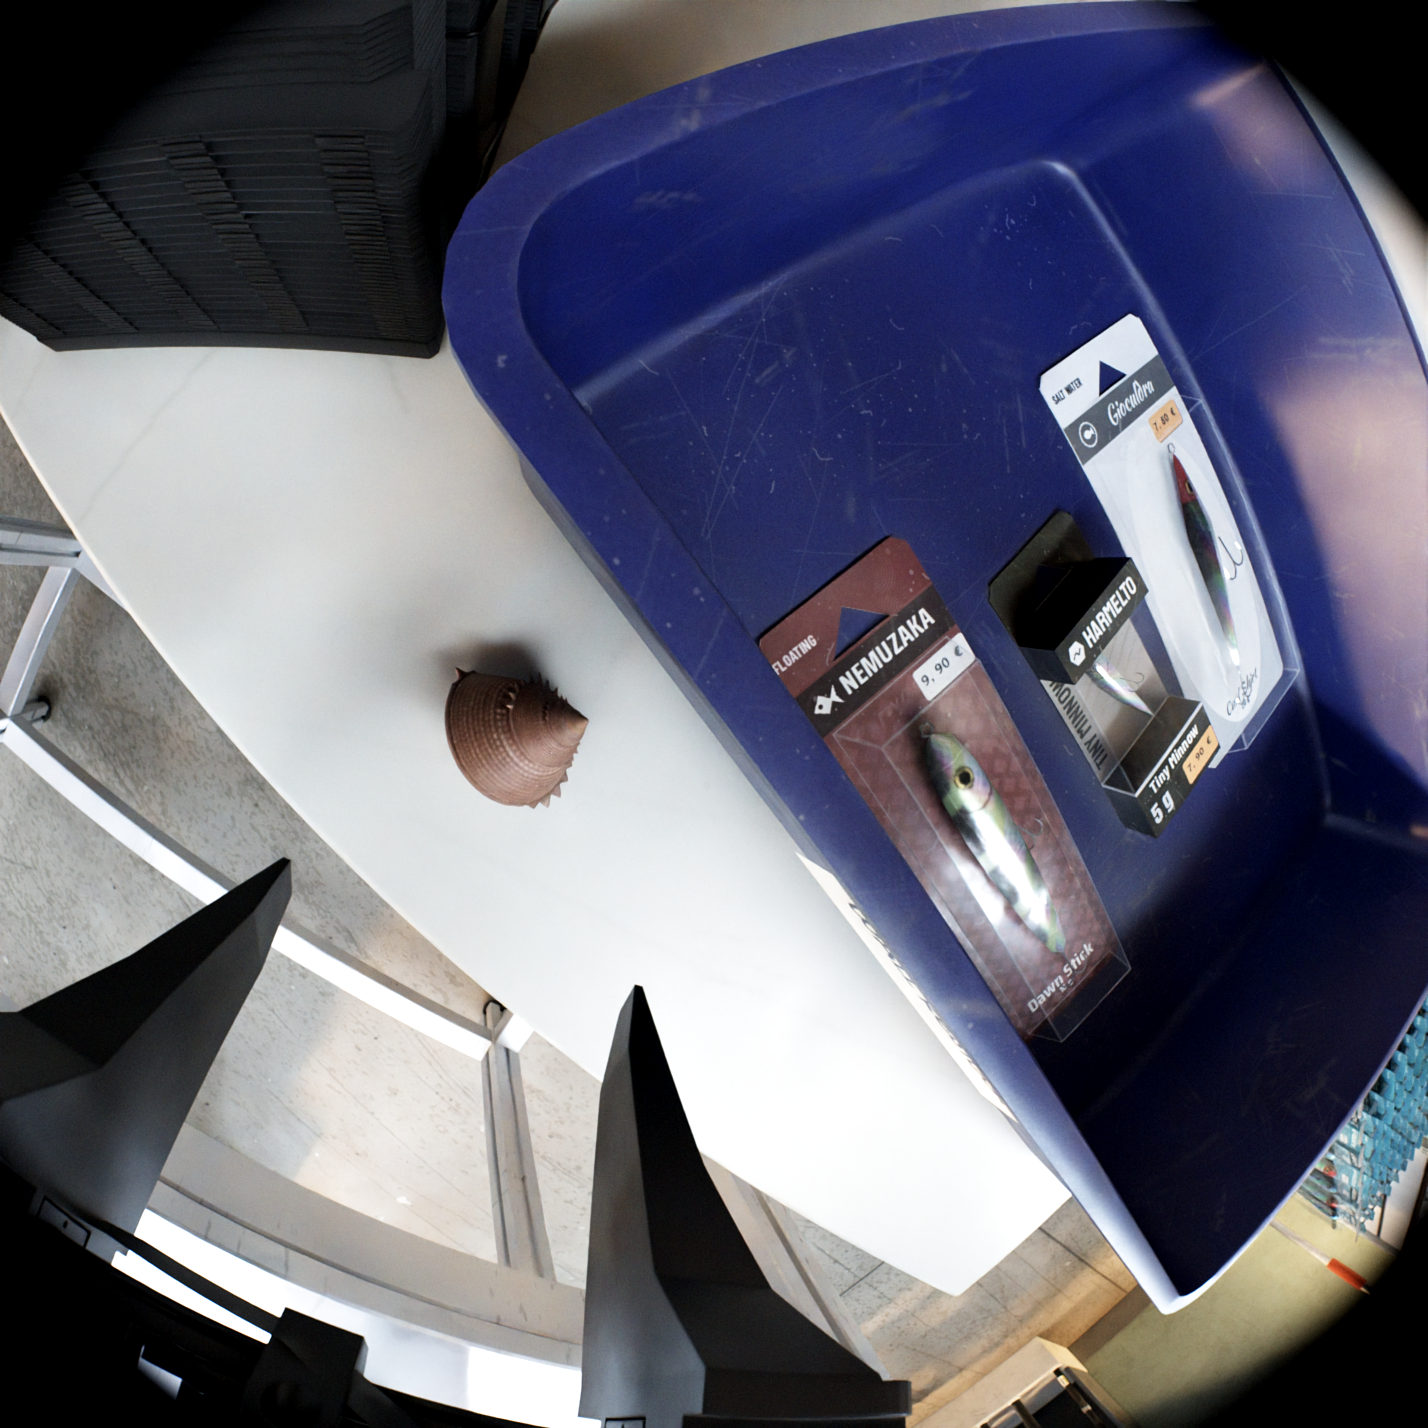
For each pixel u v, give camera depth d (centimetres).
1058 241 21.6
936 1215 27.0
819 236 18.0
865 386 20.4
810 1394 5.9
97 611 82.7
